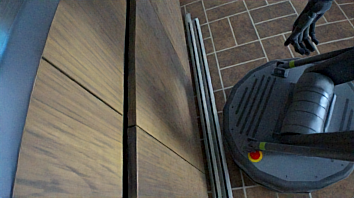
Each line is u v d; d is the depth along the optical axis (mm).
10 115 124
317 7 430
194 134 823
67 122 199
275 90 735
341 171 576
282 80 738
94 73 259
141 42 450
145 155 353
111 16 333
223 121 769
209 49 1213
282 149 556
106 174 241
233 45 1164
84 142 217
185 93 820
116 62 321
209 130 1032
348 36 943
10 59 129
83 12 257
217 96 1088
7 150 117
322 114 559
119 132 288
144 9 522
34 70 148
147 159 357
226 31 1217
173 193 447
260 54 1085
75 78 222
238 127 736
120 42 349
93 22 277
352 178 752
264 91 747
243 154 699
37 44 154
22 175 142
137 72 394
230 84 1086
